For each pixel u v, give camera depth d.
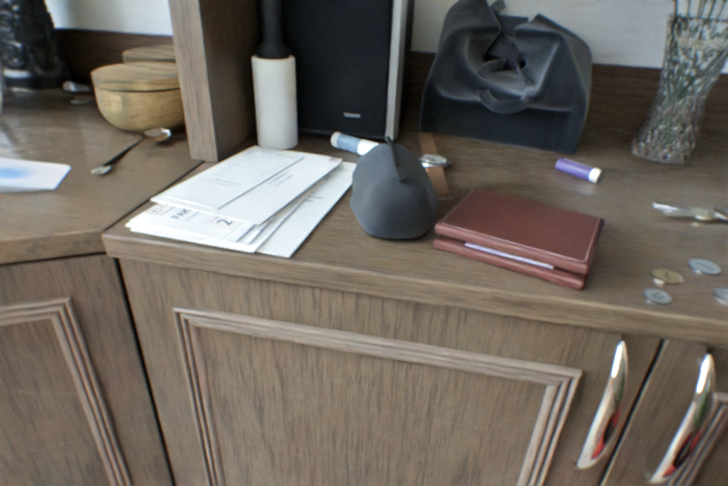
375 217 0.376
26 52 0.779
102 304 0.434
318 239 0.396
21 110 0.693
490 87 0.581
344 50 0.565
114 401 0.488
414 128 0.683
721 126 0.712
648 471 0.403
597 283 0.354
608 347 0.360
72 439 0.495
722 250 0.404
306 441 0.484
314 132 0.631
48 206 0.431
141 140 0.557
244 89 0.581
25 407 0.460
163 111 0.598
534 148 0.617
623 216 0.455
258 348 0.435
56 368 0.451
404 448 0.460
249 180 0.477
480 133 0.634
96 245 0.403
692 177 0.551
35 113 0.682
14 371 0.439
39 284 0.408
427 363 0.399
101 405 0.479
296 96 0.601
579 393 0.386
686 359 0.352
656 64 0.701
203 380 0.467
